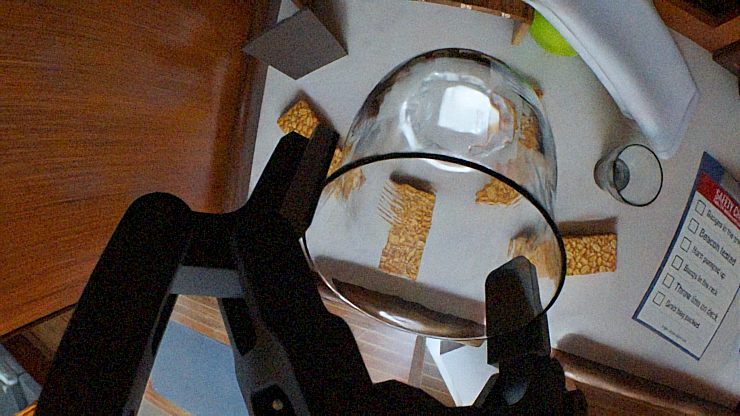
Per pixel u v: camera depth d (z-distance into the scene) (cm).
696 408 23.7
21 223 17.8
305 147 8.0
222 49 30.1
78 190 21.6
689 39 15.0
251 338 7.0
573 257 28.5
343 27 30.8
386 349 141.3
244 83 34.0
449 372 99.9
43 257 20.3
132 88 22.6
